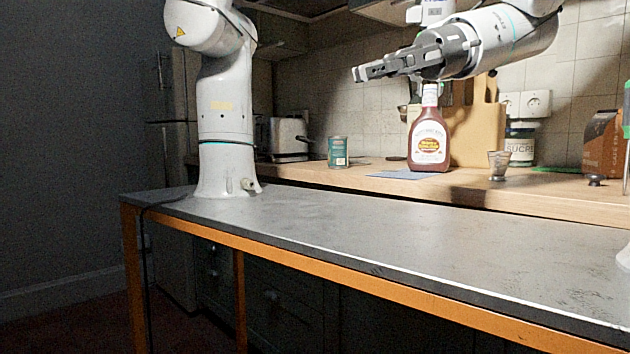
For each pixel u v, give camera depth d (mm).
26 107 1938
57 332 1852
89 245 2203
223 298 1744
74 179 2118
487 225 540
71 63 2055
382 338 1003
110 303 2165
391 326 974
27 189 1974
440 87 952
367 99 1674
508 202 680
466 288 328
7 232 1934
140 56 2297
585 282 334
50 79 1997
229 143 775
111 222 2274
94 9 2105
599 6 1017
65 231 2112
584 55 1054
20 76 1910
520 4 534
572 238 471
